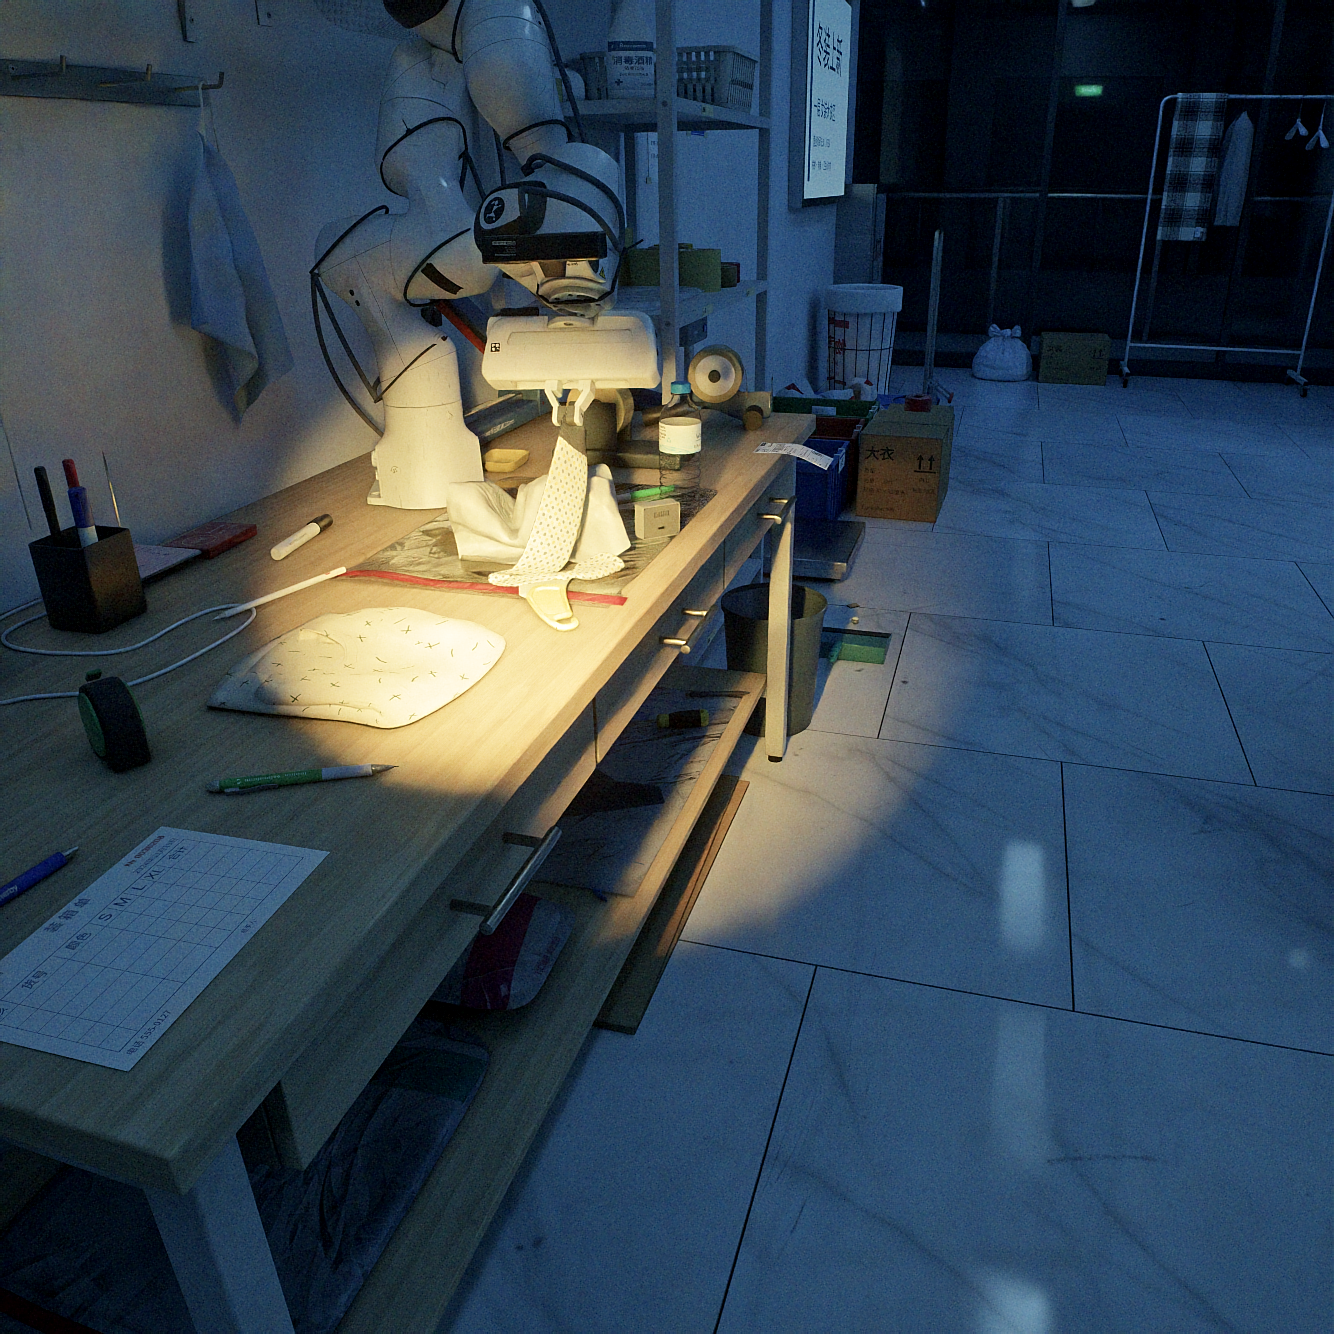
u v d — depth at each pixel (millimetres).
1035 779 2242
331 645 1045
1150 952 1733
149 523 1386
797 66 4703
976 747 2372
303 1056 639
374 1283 1015
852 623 3038
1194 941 1755
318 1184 1109
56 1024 579
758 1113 1451
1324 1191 1305
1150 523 3868
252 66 1459
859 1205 1314
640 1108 1462
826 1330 1166
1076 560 3505
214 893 689
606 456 1689
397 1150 1150
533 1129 1189
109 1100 530
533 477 1642
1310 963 1696
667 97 1934
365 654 1009
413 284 1382
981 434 5224
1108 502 4121
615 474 1652
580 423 1162
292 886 695
